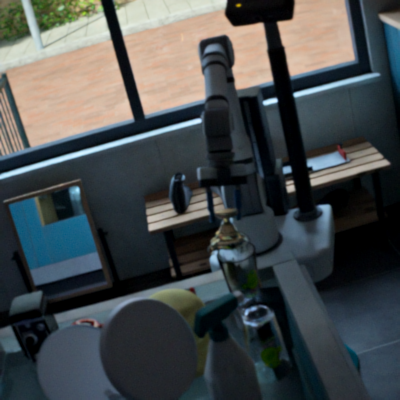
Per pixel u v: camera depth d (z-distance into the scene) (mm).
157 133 3461
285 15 1813
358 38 3490
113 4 3268
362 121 3628
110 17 3291
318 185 3258
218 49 1897
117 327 1156
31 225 3451
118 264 3768
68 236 3477
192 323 1467
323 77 3549
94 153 3454
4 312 3778
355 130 3645
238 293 1243
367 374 2705
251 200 1973
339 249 3571
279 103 2007
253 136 2109
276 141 3610
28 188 3531
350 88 3548
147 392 1144
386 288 3178
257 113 2079
